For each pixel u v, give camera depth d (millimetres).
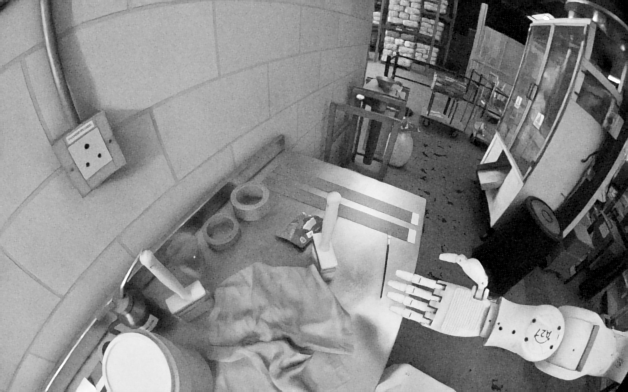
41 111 136
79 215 250
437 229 1641
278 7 504
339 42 984
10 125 88
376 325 389
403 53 6726
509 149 1343
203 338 349
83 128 197
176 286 299
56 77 131
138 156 348
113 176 306
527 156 1052
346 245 538
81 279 261
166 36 287
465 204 1870
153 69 301
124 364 177
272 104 712
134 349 200
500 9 7583
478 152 2719
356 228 577
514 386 588
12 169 107
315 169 754
